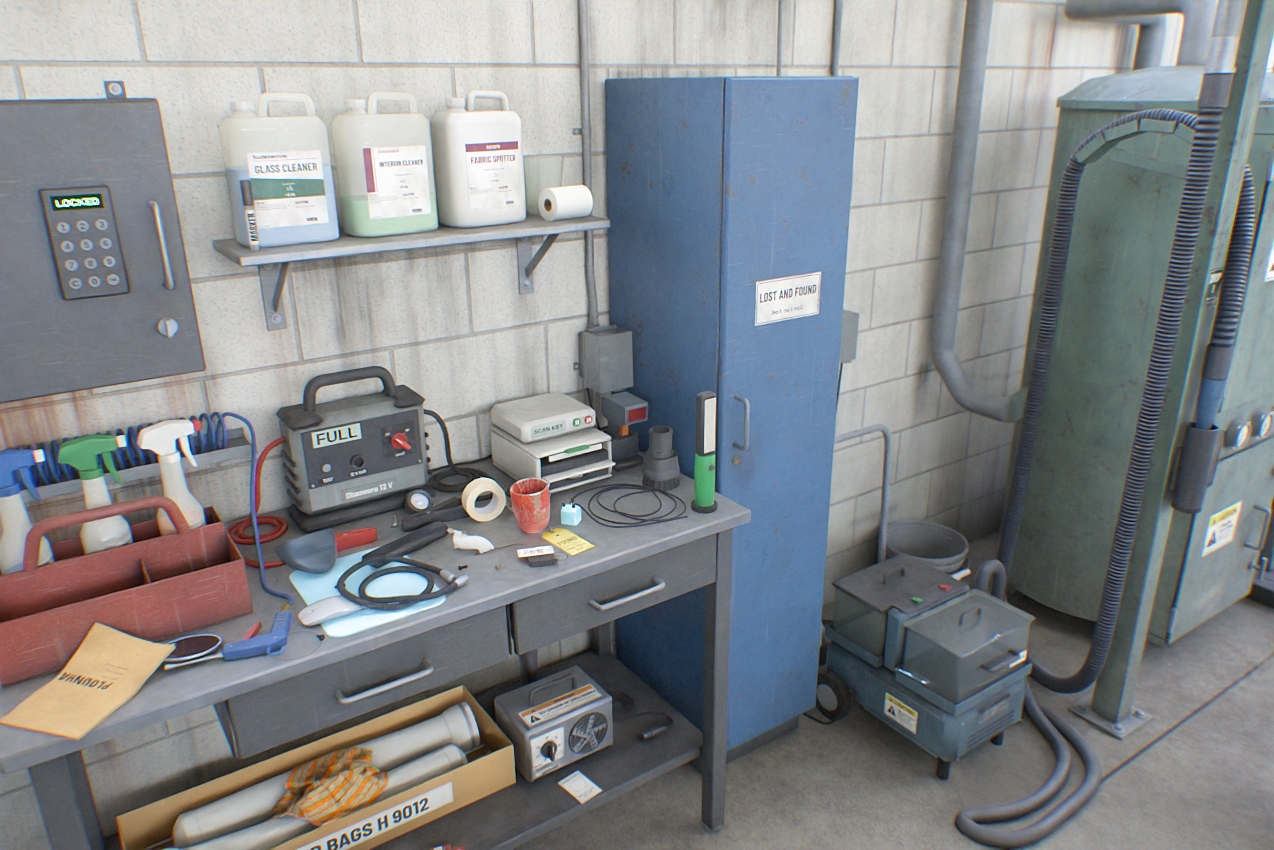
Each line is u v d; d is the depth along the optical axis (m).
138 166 1.618
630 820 2.379
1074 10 3.005
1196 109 2.501
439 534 1.910
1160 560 2.558
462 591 1.718
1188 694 2.848
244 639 1.545
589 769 2.214
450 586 1.707
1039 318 2.784
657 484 2.134
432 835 2.023
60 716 1.378
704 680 2.208
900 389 3.241
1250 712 2.765
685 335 2.161
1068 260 2.864
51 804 1.380
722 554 2.063
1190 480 2.387
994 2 2.958
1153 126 2.382
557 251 2.305
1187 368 2.330
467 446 2.315
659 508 2.038
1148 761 2.569
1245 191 2.246
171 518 1.649
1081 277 2.828
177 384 1.887
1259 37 2.065
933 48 2.859
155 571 1.663
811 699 2.618
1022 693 2.551
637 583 1.929
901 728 2.547
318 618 1.599
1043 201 3.411
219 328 1.903
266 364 1.978
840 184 2.116
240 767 2.208
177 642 1.550
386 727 2.253
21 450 1.557
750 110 1.910
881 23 2.707
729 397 2.105
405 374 2.166
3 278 1.553
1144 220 2.653
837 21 2.586
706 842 2.308
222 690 1.454
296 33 1.830
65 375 1.645
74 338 1.637
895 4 2.718
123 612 1.524
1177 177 2.392
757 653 2.422
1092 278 2.798
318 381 1.909
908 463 3.391
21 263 1.561
